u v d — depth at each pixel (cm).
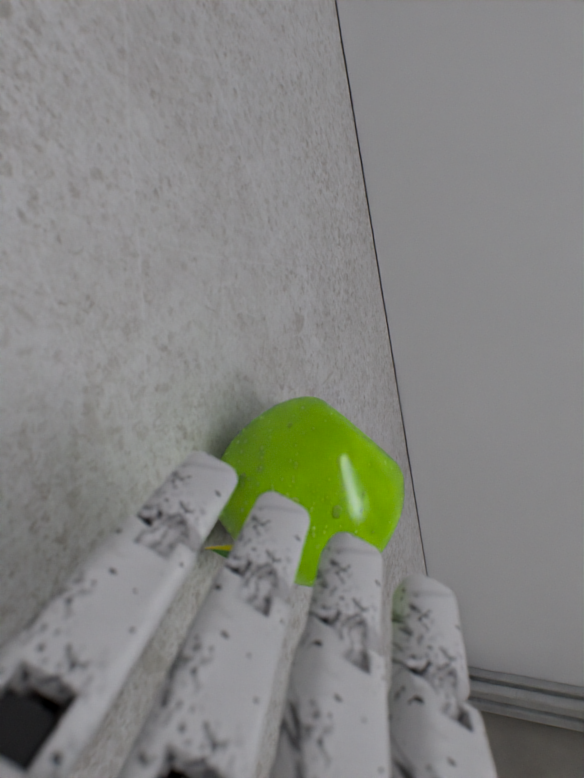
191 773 6.6
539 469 49.8
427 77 42.6
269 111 33.0
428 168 44.9
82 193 20.1
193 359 25.4
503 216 43.8
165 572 9.1
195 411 25.3
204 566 25.4
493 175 43.1
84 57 20.5
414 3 41.3
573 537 50.7
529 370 47.1
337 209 41.8
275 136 33.5
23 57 18.2
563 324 44.7
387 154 45.9
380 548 23.4
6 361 17.1
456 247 46.1
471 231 45.2
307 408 23.8
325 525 21.9
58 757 5.8
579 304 43.7
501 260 45.0
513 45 39.6
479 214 44.5
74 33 20.1
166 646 22.9
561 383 46.4
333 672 8.9
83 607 7.6
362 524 22.3
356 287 44.5
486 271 45.8
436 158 44.4
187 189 25.6
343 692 8.6
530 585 54.4
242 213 29.8
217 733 6.9
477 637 59.3
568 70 38.7
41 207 18.5
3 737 5.8
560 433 47.9
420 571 57.0
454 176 44.3
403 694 10.0
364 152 46.6
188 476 12.0
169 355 23.9
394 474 23.3
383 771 7.7
